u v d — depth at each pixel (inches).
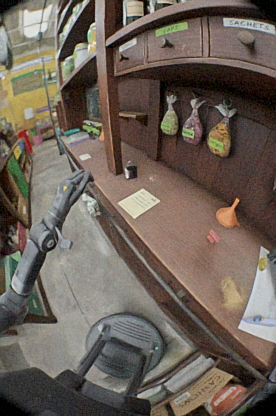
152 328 24.18
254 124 9.83
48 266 44.60
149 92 19.13
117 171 23.72
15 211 43.79
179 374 14.22
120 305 36.23
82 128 55.05
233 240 14.04
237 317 7.53
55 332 26.43
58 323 29.19
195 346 23.05
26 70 84.91
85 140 40.16
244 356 5.47
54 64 106.18
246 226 15.34
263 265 10.11
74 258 48.14
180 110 17.89
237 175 15.35
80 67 15.64
